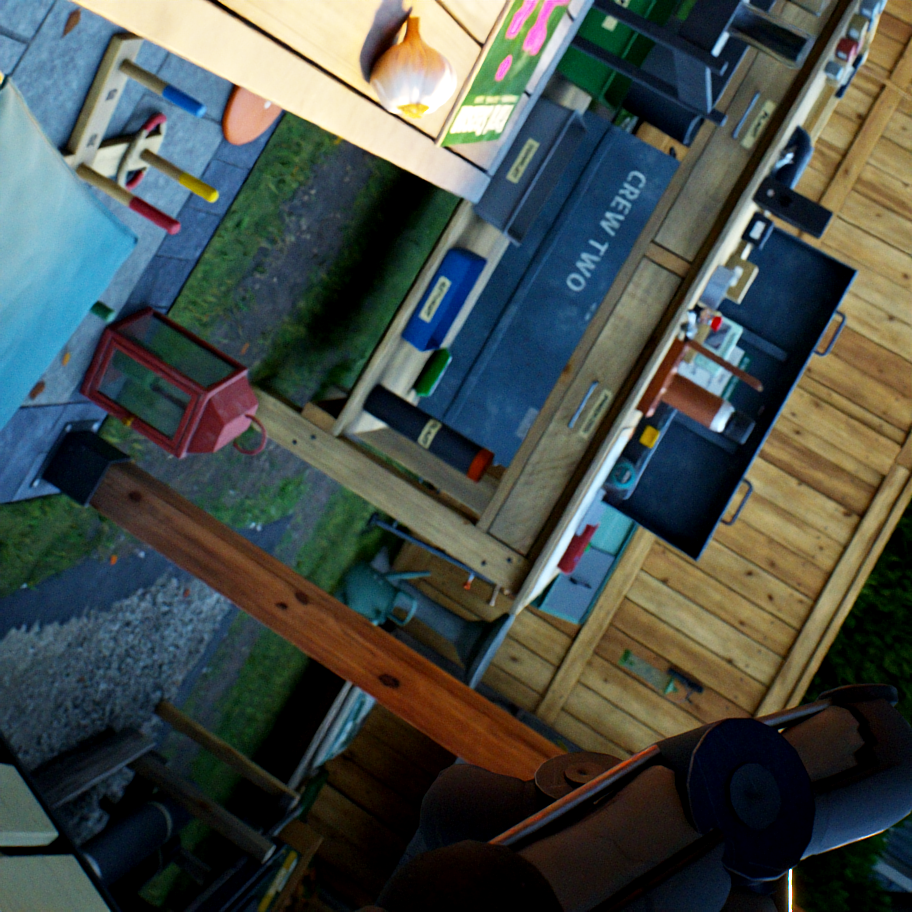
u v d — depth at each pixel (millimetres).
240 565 2814
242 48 886
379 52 1103
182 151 2751
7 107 1187
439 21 1193
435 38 1205
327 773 6652
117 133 2488
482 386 5304
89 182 2370
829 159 6951
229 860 4137
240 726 5858
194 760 5352
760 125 3739
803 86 3705
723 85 2825
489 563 3669
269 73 940
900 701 7379
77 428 2940
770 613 6669
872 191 6895
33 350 1384
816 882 7317
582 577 6140
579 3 1585
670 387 4027
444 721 2706
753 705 6609
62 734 3875
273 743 6728
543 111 3890
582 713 6719
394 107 1104
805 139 3880
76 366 2805
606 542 6179
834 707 186
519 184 3855
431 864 155
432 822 208
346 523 5716
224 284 3266
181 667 4620
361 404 3865
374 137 1192
